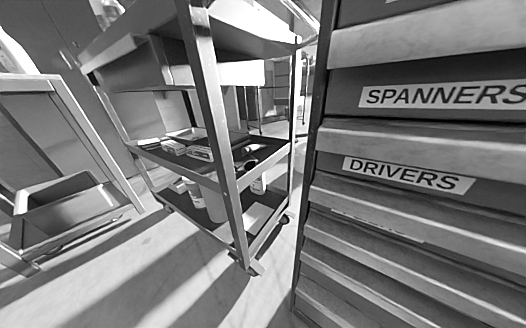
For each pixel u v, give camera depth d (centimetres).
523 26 6.1
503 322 11.3
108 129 125.6
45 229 73.5
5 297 62.2
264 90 370.5
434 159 9.4
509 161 7.8
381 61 8.8
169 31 27.1
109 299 59.9
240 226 43.9
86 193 82.2
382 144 10.6
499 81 8.5
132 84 39.5
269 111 413.5
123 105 129.9
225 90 263.1
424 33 7.5
